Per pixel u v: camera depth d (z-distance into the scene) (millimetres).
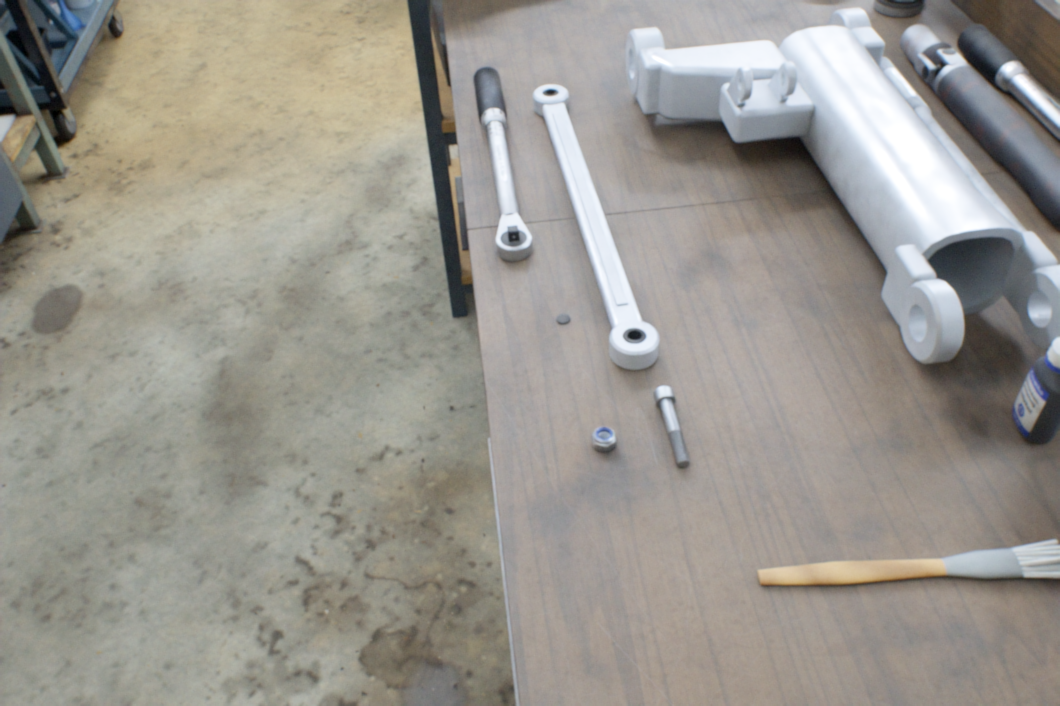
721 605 545
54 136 2726
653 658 523
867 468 614
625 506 601
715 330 718
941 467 611
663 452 632
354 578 1578
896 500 594
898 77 951
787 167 879
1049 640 519
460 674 1442
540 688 513
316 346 2010
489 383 688
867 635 527
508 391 681
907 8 1090
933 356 636
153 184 2513
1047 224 796
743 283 758
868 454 622
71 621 1543
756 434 640
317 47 3079
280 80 2920
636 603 549
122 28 3205
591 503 604
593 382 684
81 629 1531
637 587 557
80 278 2224
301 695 1429
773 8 1134
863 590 548
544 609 549
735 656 521
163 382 1950
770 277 762
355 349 1997
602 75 1029
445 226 1878
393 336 2022
